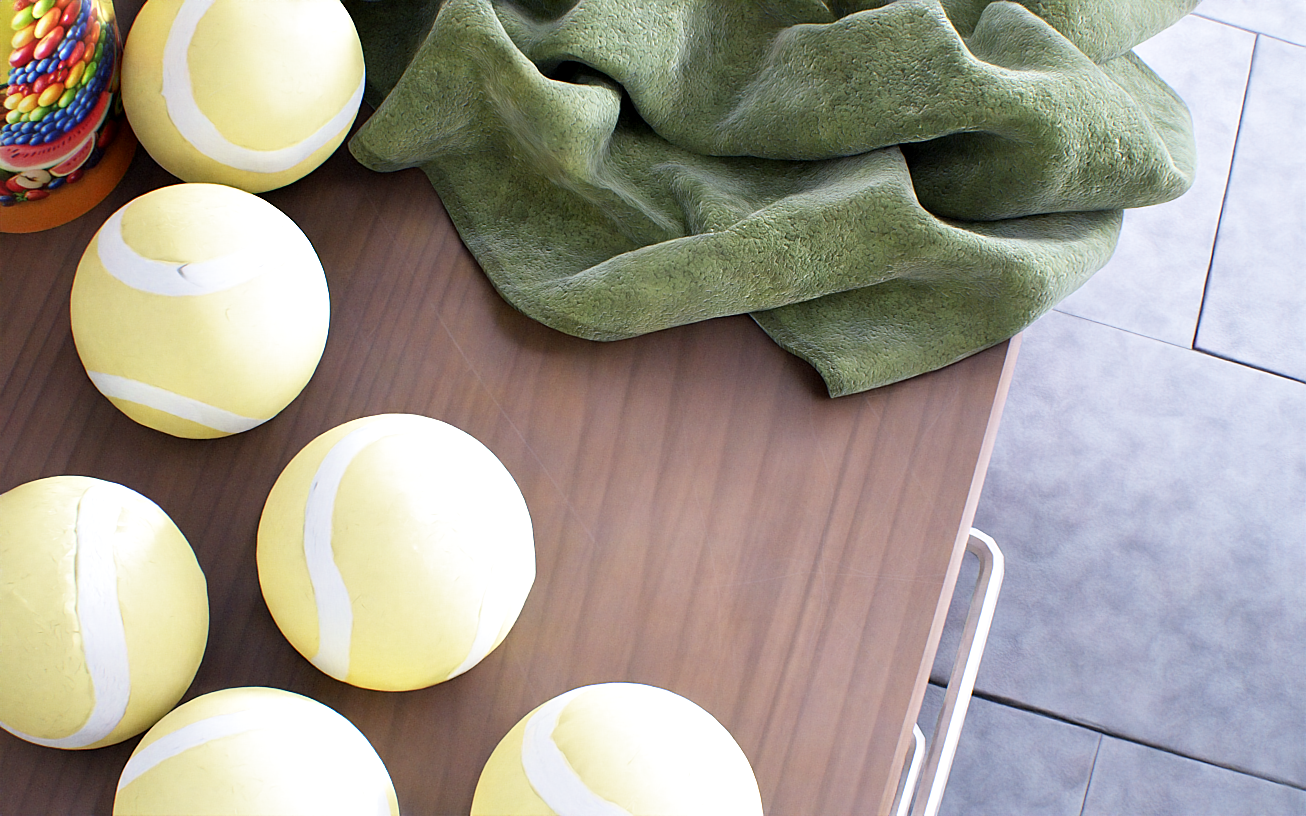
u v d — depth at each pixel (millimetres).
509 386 577
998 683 1426
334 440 506
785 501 562
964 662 815
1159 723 1413
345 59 565
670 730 472
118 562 489
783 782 531
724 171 601
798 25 595
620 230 589
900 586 552
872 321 578
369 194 602
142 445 570
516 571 507
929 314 577
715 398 575
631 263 562
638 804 460
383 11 619
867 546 557
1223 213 1580
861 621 548
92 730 496
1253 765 1400
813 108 579
